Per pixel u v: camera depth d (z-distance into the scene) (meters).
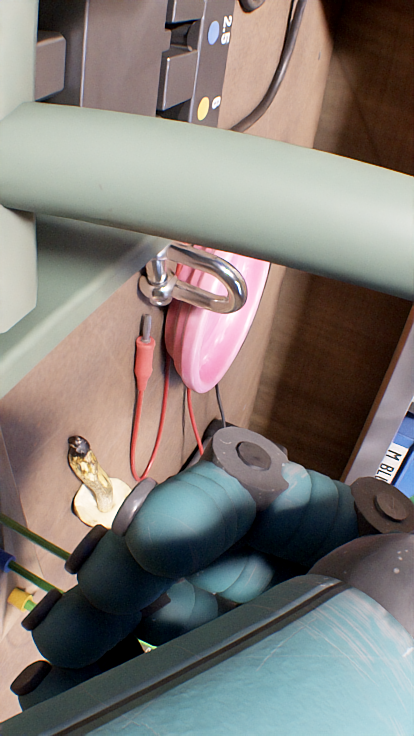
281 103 0.417
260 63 0.344
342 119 0.540
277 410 0.804
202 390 0.389
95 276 0.112
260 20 0.313
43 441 0.275
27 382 0.242
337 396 0.745
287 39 0.361
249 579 0.099
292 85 0.424
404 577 0.051
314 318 0.694
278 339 0.735
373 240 0.065
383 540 0.057
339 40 0.491
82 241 0.121
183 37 0.158
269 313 0.672
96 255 0.117
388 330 0.657
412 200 0.064
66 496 0.325
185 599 0.104
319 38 0.441
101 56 0.124
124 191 0.069
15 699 0.356
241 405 0.725
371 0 0.452
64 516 0.333
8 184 0.072
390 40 0.469
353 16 0.470
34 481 0.281
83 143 0.068
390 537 0.058
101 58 0.124
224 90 0.311
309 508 0.089
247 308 0.445
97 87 0.128
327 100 0.534
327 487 0.092
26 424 0.254
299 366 0.744
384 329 0.659
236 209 0.067
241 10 0.284
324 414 0.771
